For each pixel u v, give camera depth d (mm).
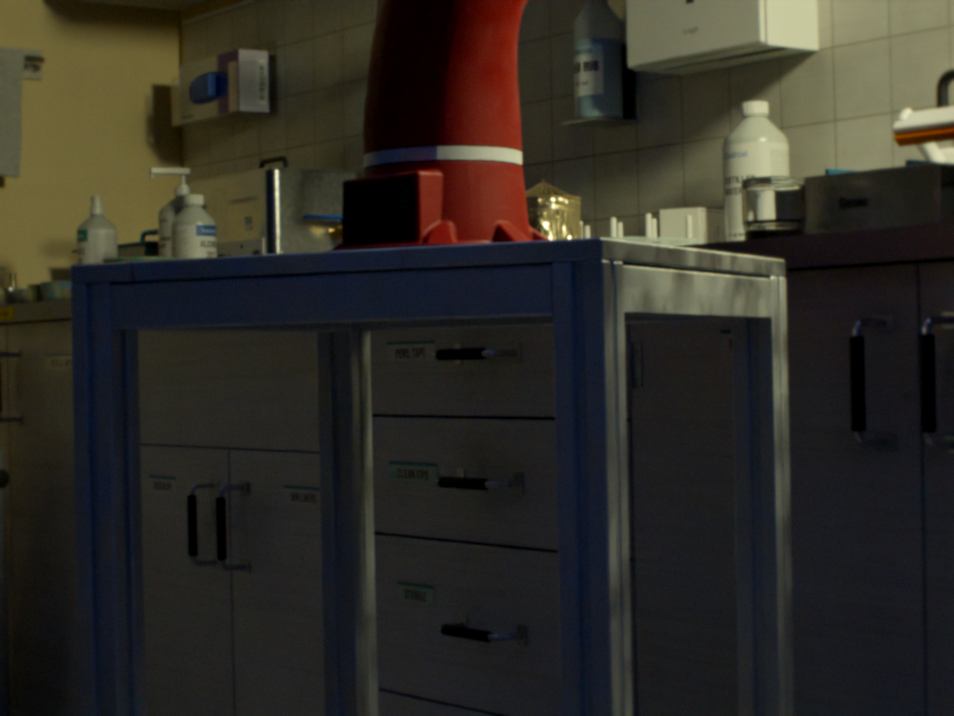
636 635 2113
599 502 1402
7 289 3498
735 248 1943
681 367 2052
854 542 1862
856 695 1862
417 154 1634
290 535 2675
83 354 1606
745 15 2629
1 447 3448
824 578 1894
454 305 1455
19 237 3904
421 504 2429
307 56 3712
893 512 1823
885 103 2579
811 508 1907
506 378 2289
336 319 1501
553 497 2223
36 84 3931
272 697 2720
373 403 2510
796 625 1924
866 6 2602
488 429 2318
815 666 1904
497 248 1437
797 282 1918
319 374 1958
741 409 1762
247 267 1534
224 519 2747
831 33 2653
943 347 1774
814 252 1859
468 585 2353
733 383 1765
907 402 1808
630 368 2110
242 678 2785
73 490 3217
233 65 3779
